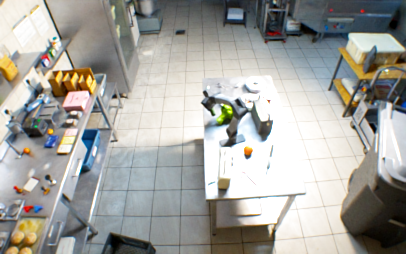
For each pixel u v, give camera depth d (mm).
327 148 3006
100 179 2582
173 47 4697
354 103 3216
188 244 2313
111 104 3693
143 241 2114
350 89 3298
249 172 1816
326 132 3178
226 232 2382
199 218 2492
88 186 2500
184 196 2665
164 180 2806
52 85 2381
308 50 4504
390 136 1714
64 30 2868
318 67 4143
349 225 2254
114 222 2474
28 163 1918
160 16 5056
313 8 4168
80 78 2517
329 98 3612
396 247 2160
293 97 3651
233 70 4137
